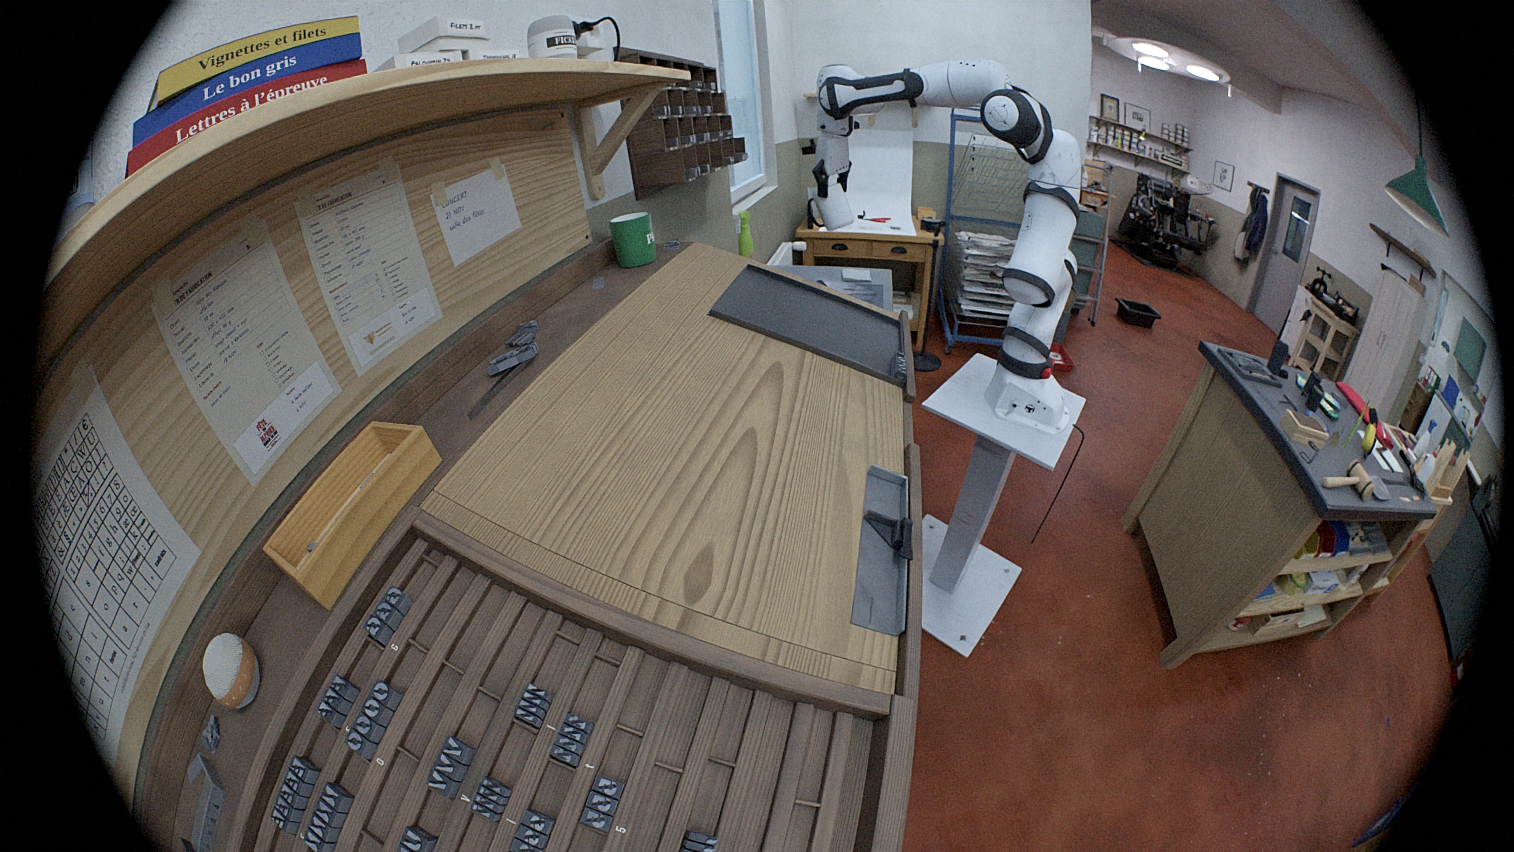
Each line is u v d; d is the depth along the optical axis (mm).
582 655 284
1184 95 3597
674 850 204
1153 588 1309
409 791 169
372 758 171
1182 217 4243
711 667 293
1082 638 1236
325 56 122
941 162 2527
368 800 148
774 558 408
